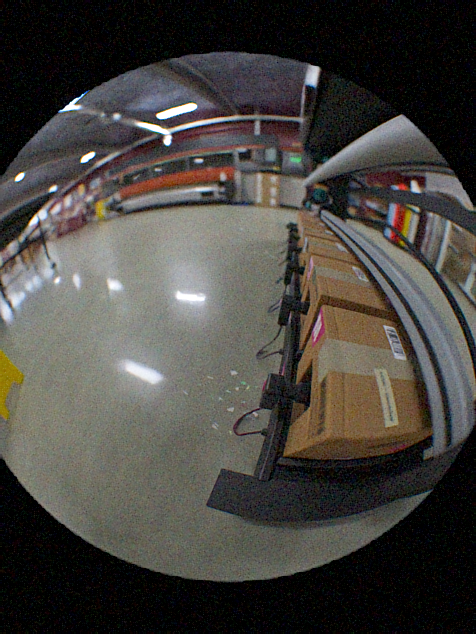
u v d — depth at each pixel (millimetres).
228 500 164
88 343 556
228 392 441
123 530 103
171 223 2186
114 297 794
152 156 3692
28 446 160
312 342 269
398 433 91
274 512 134
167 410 396
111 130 2468
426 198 200
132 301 760
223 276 908
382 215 4257
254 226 1838
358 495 116
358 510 88
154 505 196
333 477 168
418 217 1559
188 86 1116
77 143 2081
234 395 435
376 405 124
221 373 487
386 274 176
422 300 103
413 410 102
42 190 3613
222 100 2155
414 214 1529
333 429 116
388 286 171
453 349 53
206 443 336
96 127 1780
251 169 3283
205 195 4071
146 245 1433
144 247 1391
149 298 773
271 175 3037
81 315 690
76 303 774
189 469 283
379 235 2784
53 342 544
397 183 2998
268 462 204
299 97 1476
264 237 1481
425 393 110
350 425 115
